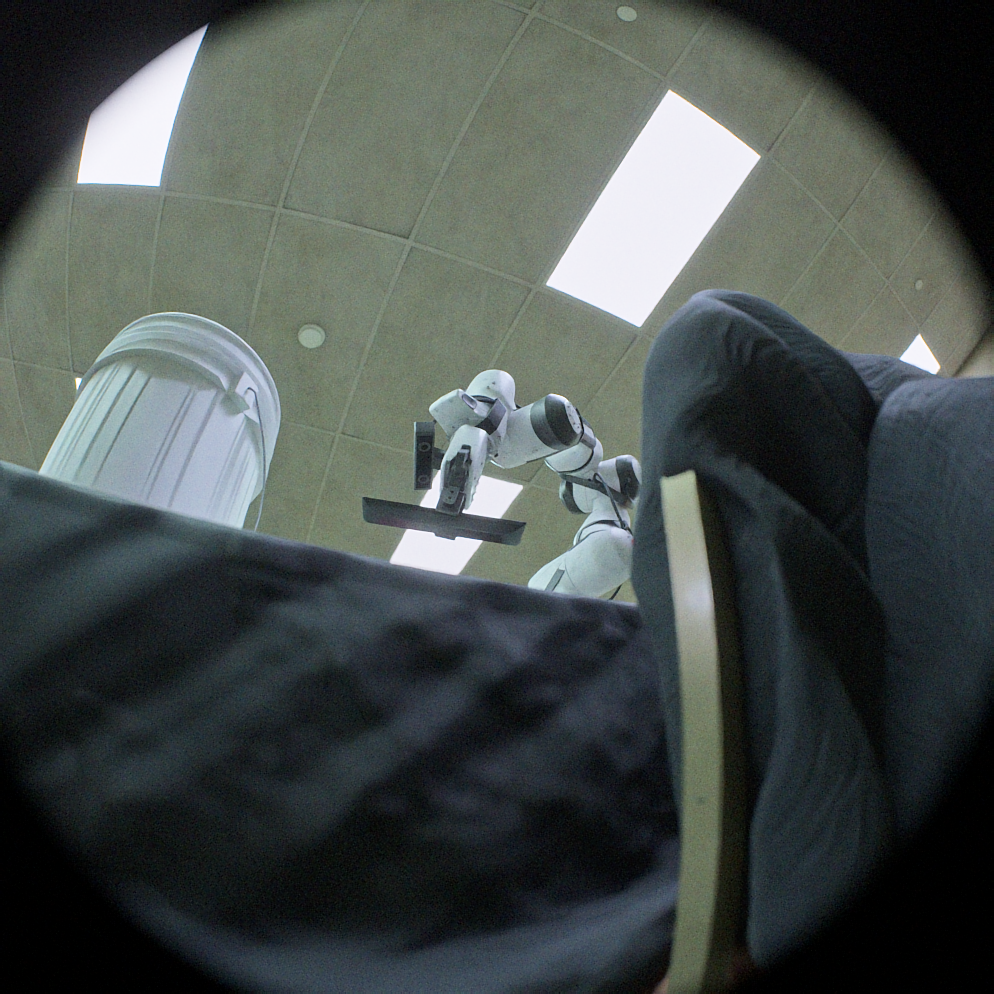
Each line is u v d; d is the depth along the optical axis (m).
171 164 1.448
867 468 0.208
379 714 0.249
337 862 0.193
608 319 2.336
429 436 0.755
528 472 3.164
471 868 0.217
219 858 0.168
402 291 2.165
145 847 0.151
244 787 0.196
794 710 0.135
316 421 2.722
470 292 2.195
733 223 1.886
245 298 2.076
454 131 1.582
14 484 0.207
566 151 1.665
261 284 2.034
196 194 1.602
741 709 0.170
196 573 0.247
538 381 2.617
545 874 0.232
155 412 0.429
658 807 0.284
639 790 0.286
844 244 1.871
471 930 0.196
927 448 0.165
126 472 0.380
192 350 0.495
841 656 0.166
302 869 0.184
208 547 0.260
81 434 0.378
